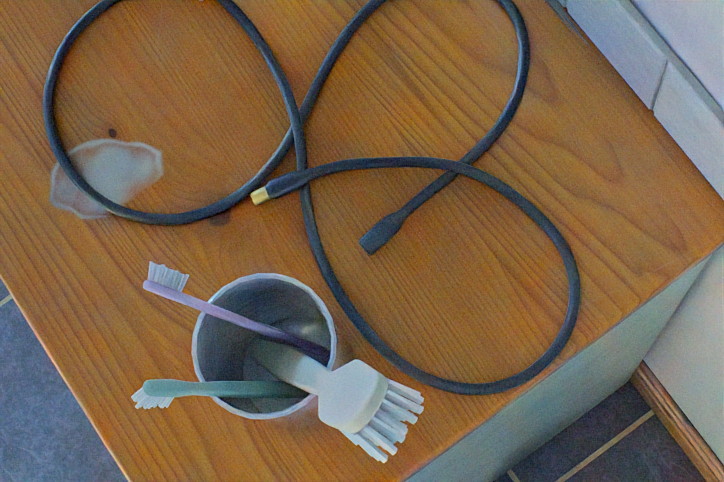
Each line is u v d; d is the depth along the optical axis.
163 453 0.873
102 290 0.906
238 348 0.855
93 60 0.949
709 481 1.621
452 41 0.916
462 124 0.900
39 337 0.904
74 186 0.927
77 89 0.945
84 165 0.930
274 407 0.864
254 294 0.802
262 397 0.786
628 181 0.876
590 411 1.687
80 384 0.892
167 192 0.917
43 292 0.911
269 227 0.901
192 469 0.868
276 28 0.936
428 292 0.876
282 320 0.878
